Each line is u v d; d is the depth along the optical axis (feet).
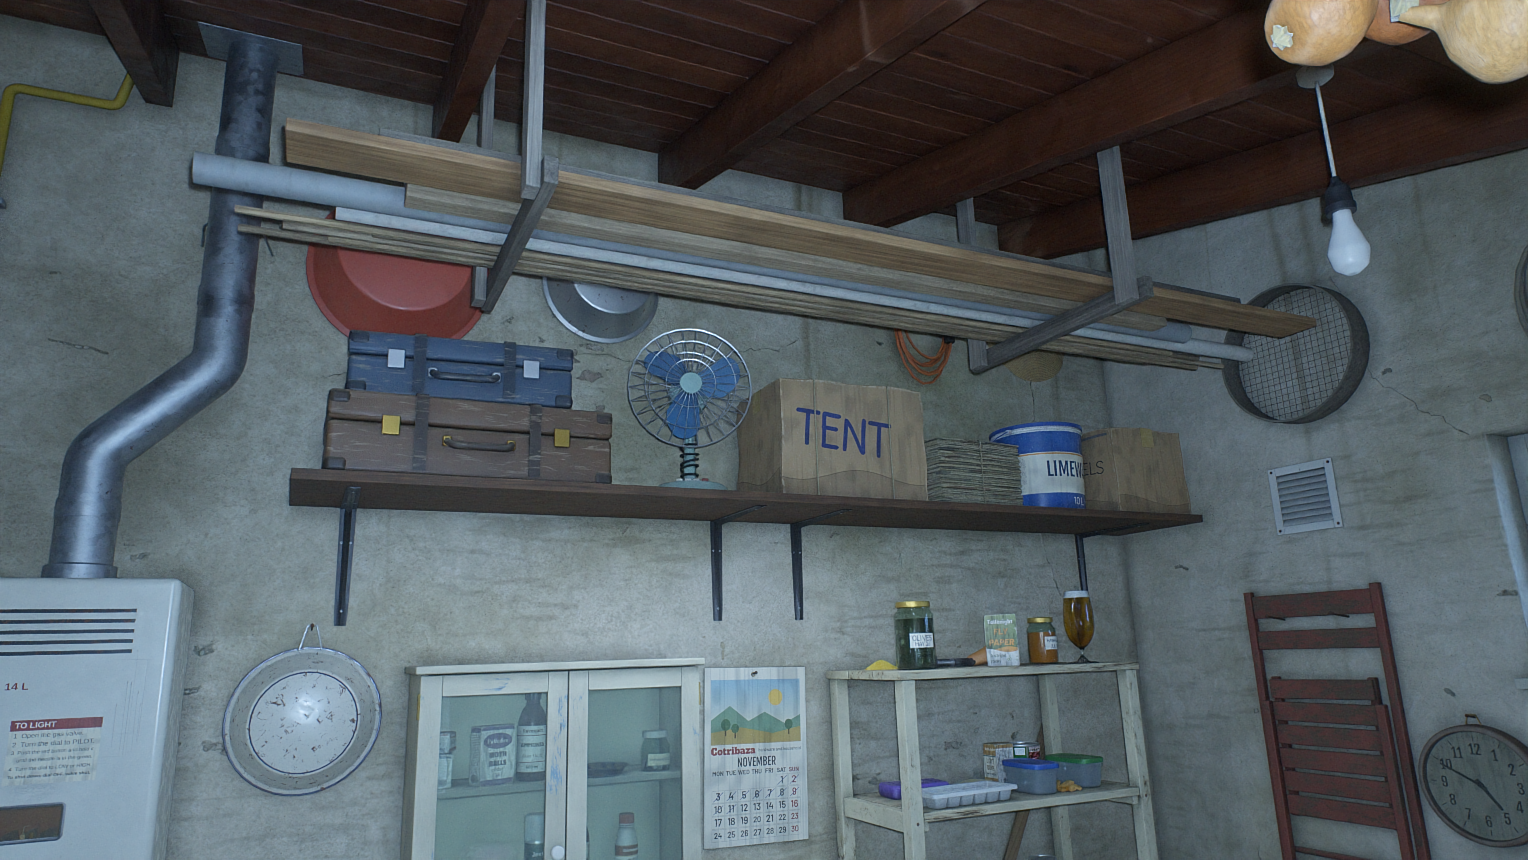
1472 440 7.127
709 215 5.162
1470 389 7.165
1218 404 9.185
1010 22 5.702
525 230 4.954
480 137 6.163
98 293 6.459
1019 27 5.751
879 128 7.631
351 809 6.429
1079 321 6.684
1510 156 7.034
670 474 8.009
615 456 7.829
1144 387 10.035
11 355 6.163
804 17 5.810
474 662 6.986
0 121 6.354
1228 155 7.692
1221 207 7.724
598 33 6.232
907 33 4.942
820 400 7.623
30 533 5.996
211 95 7.072
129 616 5.476
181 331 6.629
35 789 5.118
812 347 8.935
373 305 6.840
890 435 7.810
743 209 5.198
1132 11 5.458
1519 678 6.658
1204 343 7.889
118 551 6.179
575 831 6.290
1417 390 7.514
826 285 6.205
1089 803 9.156
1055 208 9.542
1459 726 6.959
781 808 7.754
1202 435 9.327
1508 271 6.991
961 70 6.417
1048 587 9.537
